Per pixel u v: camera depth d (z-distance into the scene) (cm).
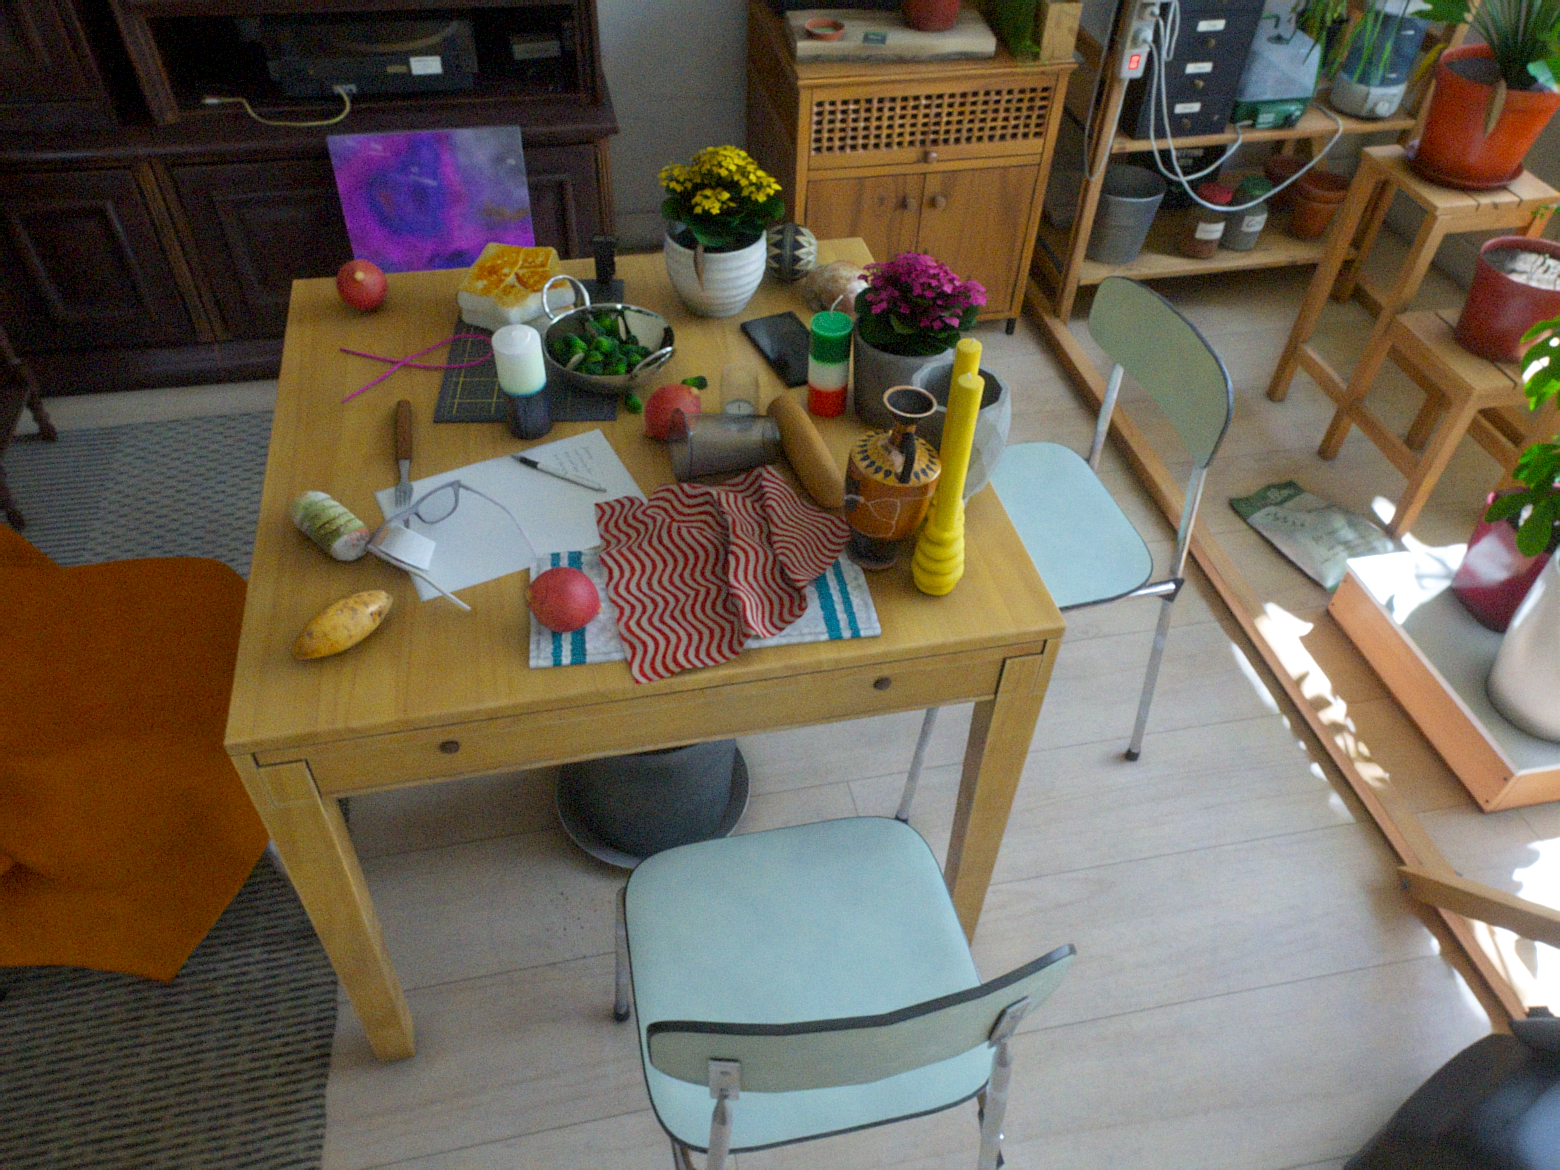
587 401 158.0
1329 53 306.1
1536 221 238.4
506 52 281.6
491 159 257.5
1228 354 306.6
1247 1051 173.8
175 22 271.2
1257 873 195.4
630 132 315.6
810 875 140.2
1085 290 327.9
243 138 248.7
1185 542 176.9
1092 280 301.9
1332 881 194.8
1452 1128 141.6
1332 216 312.8
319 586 132.1
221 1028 171.5
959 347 119.4
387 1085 166.8
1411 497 248.7
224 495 255.0
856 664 128.2
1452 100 228.5
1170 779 208.5
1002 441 134.6
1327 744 212.8
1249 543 254.0
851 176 269.3
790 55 258.2
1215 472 271.3
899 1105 119.9
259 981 176.7
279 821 126.5
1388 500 265.6
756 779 205.9
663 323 162.6
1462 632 217.1
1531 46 224.4
